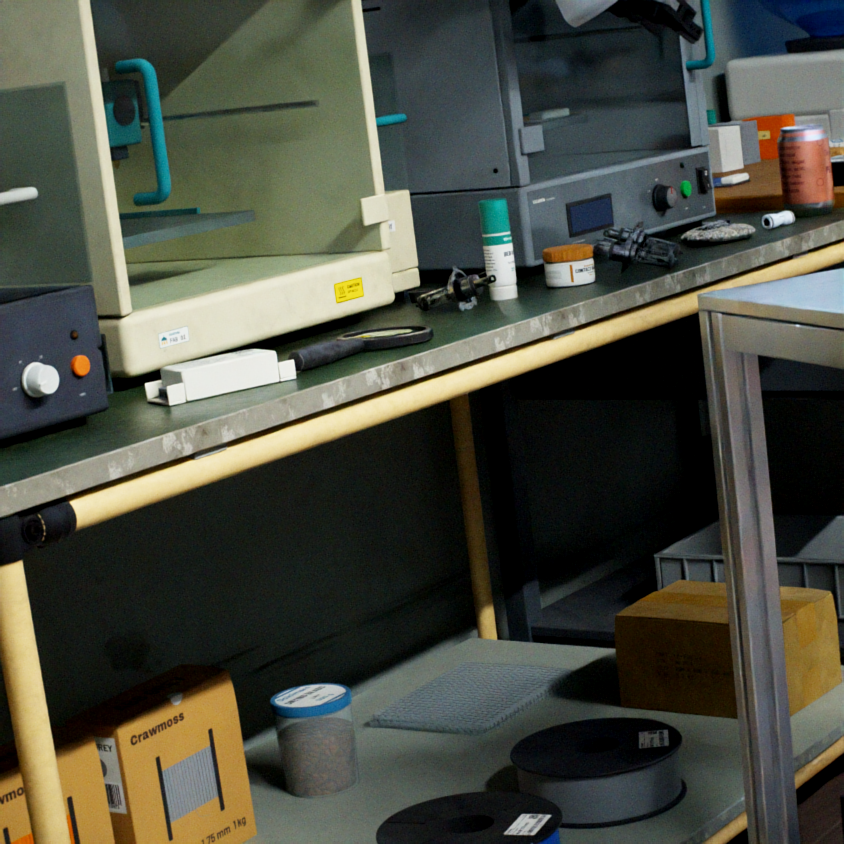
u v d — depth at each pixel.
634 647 2.831
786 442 4.000
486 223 2.267
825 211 2.757
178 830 2.428
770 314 2.033
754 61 3.870
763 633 2.194
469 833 2.295
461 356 2.018
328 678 3.079
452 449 3.313
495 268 2.274
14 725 1.604
